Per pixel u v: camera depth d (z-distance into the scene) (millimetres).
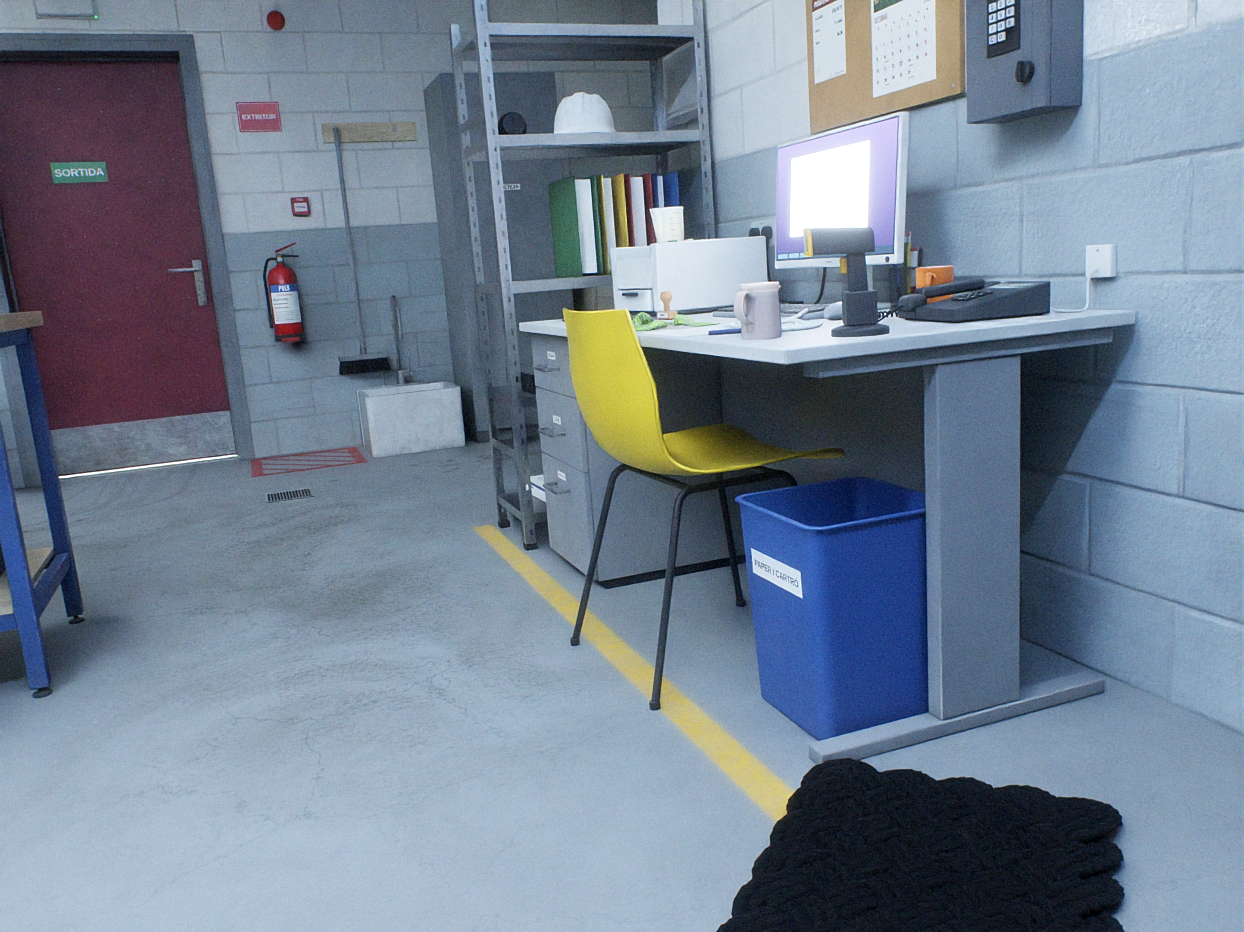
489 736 1988
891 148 2200
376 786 1823
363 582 3078
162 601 3035
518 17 5663
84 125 5129
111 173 5206
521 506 3279
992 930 1277
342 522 3880
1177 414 1811
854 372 1658
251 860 1615
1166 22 1724
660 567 2880
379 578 3108
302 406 5572
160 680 2407
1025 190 2078
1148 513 1901
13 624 2314
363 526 3791
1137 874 1417
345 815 1731
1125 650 1998
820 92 2689
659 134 3240
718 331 1979
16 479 5126
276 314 5311
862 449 2236
